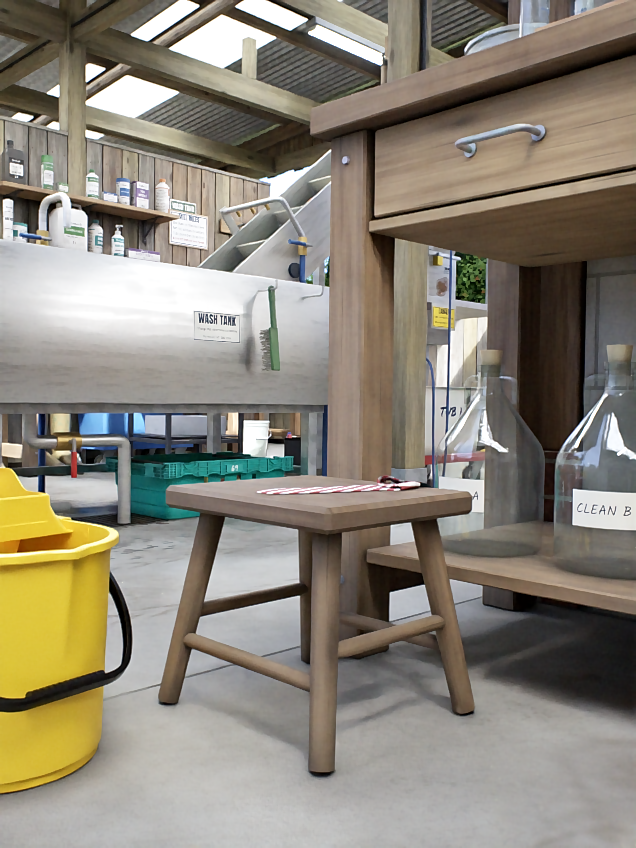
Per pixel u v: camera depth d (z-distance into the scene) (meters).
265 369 2.902
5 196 4.747
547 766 0.970
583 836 0.815
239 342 2.890
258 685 1.232
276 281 2.872
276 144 7.959
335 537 0.982
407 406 3.176
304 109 6.385
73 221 4.834
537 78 1.124
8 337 2.318
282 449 7.005
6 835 0.803
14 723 0.881
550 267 1.737
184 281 2.724
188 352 2.742
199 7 5.639
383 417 1.383
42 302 2.384
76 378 2.465
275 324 2.881
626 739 1.051
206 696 1.184
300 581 1.307
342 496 1.049
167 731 1.058
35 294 2.369
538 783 0.927
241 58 6.642
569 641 1.479
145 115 7.661
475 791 0.906
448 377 3.444
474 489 1.295
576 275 1.696
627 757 0.997
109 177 5.212
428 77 1.205
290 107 6.285
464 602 1.766
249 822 0.834
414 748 1.016
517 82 1.139
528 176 1.131
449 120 1.223
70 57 5.006
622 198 1.102
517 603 1.685
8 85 5.757
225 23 6.066
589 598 1.078
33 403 2.426
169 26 5.890
